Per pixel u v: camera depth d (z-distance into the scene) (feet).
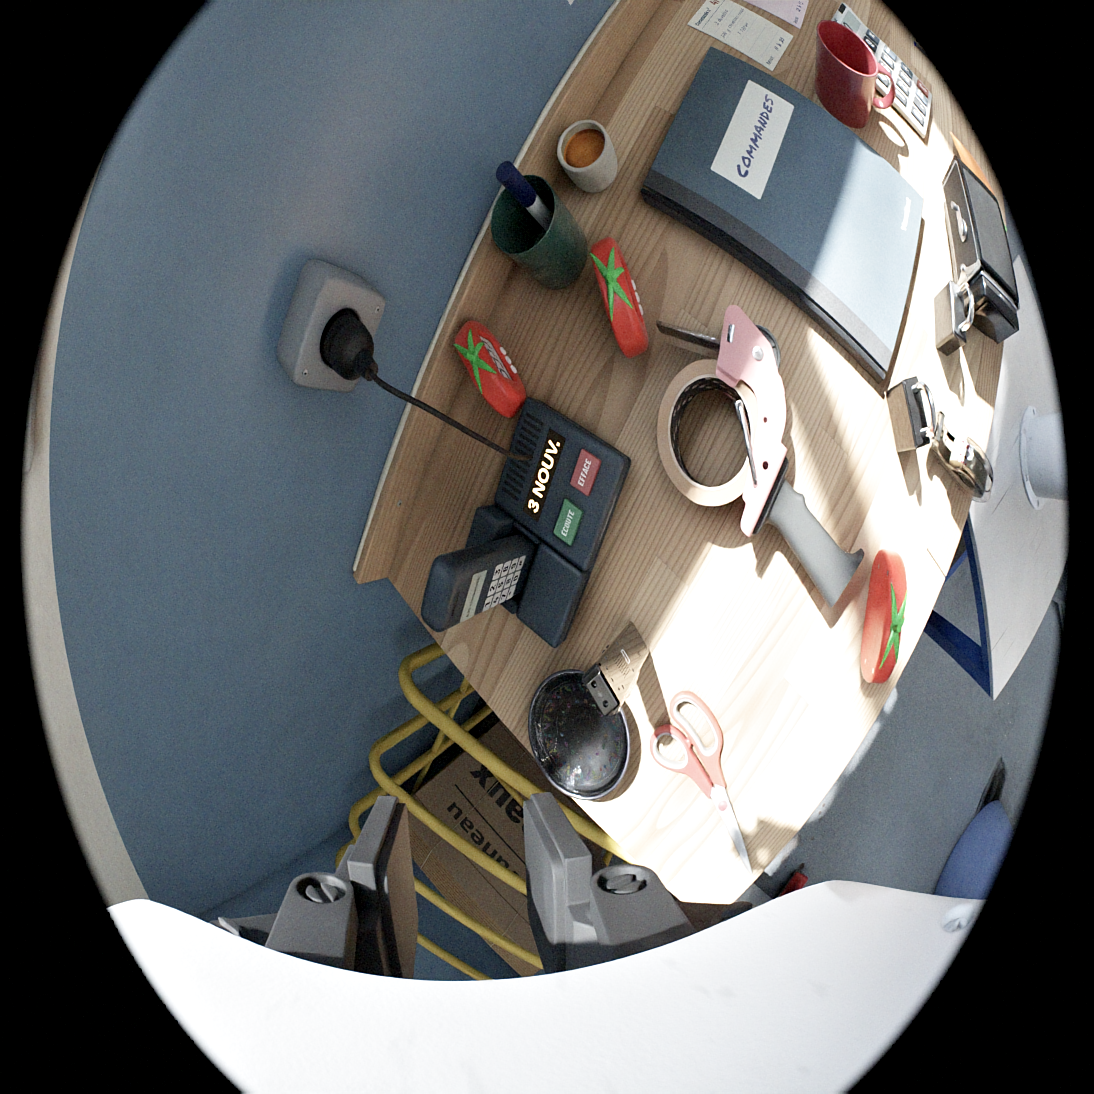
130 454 0.676
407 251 1.243
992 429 1.025
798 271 1.122
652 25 1.275
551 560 1.495
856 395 1.129
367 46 0.700
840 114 0.957
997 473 1.023
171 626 0.998
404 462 1.687
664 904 0.180
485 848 3.190
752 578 1.326
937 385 0.963
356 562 1.782
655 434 1.440
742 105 1.119
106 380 0.522
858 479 1.147
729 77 1.120
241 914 1.857
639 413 1.458
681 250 1.353
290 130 0.690
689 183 1.247
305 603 1.619
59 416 0.376
